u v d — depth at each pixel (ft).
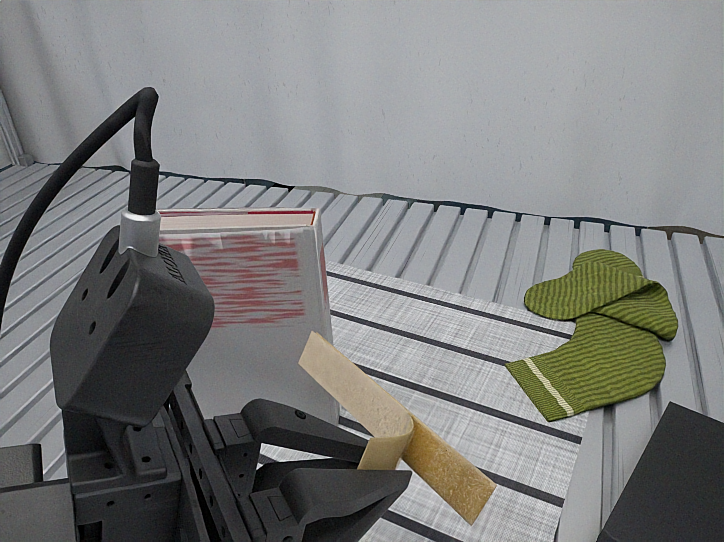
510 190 2.527
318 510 0.680
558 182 2.427
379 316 1.970
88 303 0.545
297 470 0.718
